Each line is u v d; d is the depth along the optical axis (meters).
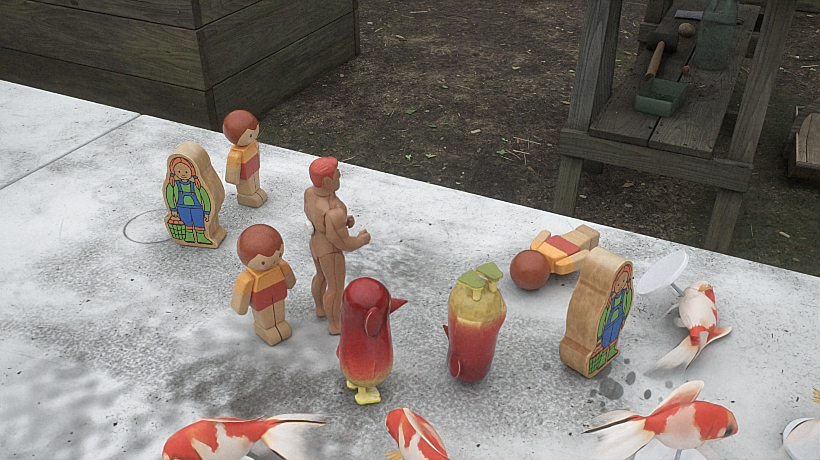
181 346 0.591
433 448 0.429
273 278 0.570
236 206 0.769
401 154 2.456
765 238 2.042
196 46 2.318
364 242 0.567
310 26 2.861
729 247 2.008
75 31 2.528
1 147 0.882
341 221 0.538
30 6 2.567
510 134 2.583
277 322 0.593
